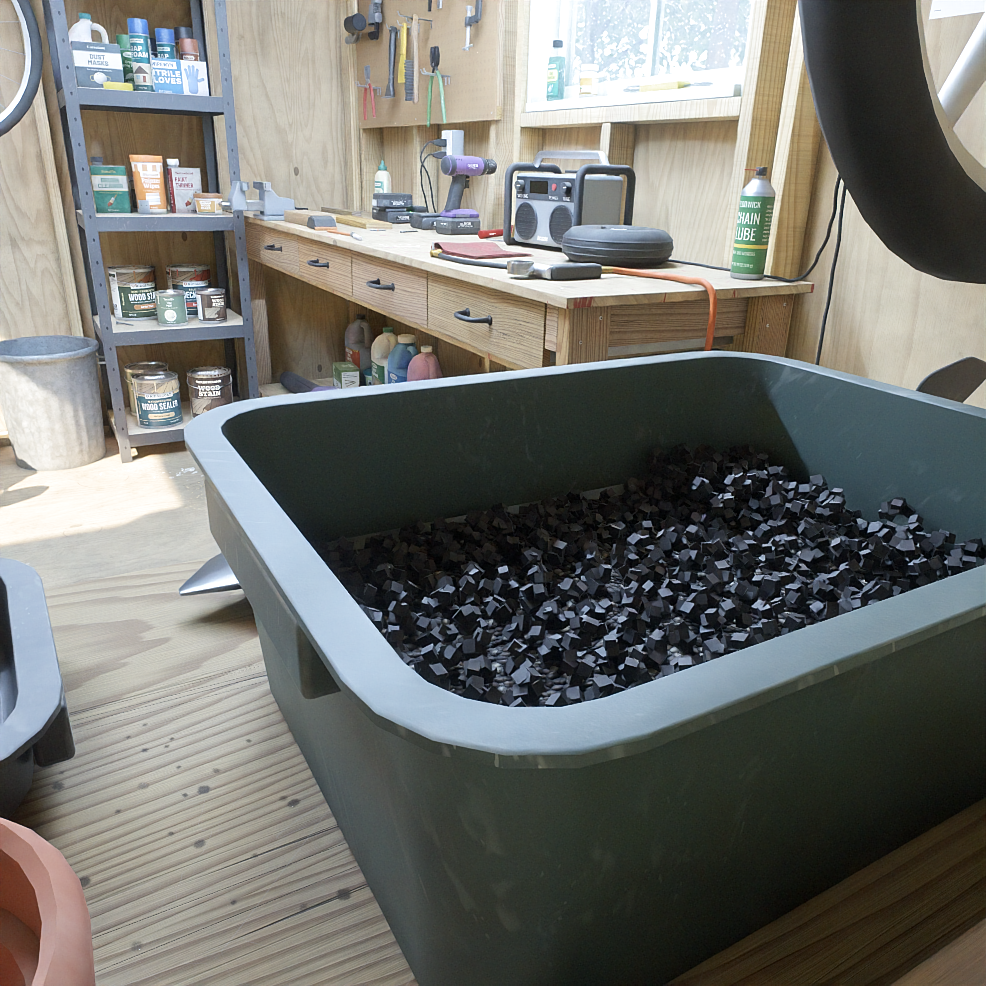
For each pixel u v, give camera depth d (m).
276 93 3.369
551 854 0.187
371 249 2.026
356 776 0.247
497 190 2.624
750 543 0.402
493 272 1.617
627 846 0.198
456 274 1.652
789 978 0.254
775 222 1.672
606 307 1.412
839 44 0.371
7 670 0.383
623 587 0.358
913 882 0.290
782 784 0.226
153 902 0.273
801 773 0.230
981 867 0.297
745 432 0.511
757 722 0.204
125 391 3.470
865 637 0.197
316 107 3.465
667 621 0.347
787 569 0.381
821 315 1.716
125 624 0.434
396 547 0.382
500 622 0.343
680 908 0.227
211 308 3.110
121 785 0.323
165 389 3.110
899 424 0.426
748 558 0.382
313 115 3.470
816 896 0.283
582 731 0.161
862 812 0.265
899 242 0.447
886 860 0.299
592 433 0.468
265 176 3.457
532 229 2.098
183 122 3.237
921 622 0.205
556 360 1.439
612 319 1.474
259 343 3.510
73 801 0.314
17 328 3.193
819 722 0.222
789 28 1.652
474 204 2.918
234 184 2.808
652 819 0.199
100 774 0.328
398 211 2.878
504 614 0.334
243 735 0.353
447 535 0.395
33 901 0.167
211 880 0.282
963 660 0.253
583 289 1.424
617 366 0.466
